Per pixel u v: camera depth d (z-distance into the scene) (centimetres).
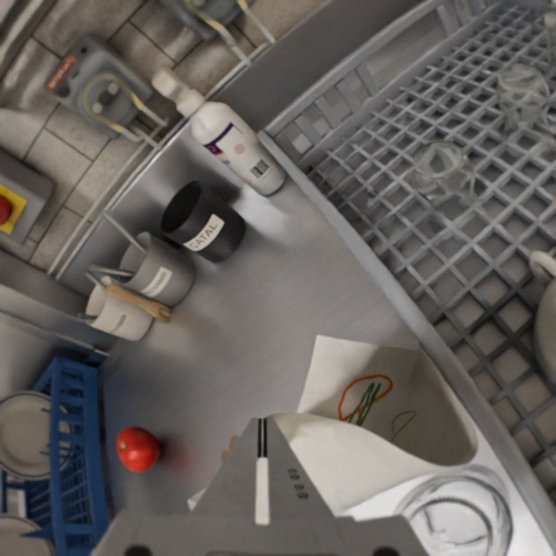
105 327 49.3
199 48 39.3
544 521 8.9
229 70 43.0
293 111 38.5
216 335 42.9
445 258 27.1
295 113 38.8
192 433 37.6
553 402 16.8
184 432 38.5
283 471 11.8
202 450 35.5
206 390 39.5
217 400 37.7
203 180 52.0
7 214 36.1
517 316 22.2
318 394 30.2
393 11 40.6
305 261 39.1
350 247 23.5
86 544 38.0
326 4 37.9
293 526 6.3
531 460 16.3
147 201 50.8
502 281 24.2
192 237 43.8
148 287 46.9
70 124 39.5
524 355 19.7
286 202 46.2
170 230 47.6
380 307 30.6
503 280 23.5
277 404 32.6
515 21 31.9
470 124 31.5
